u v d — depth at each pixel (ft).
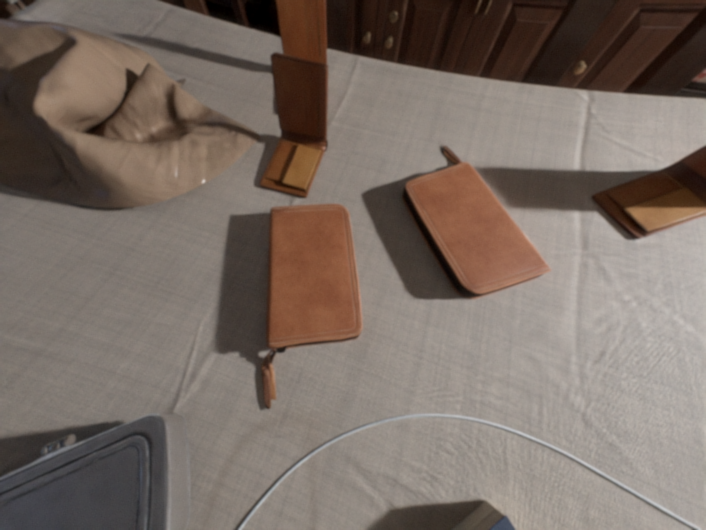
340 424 0.818
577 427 0.830
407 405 0.840
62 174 1.129
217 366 0.883
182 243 1.067
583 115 1.351
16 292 0.986
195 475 0.775
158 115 1.266
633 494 0.778
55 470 0.651
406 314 0.955
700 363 0.910
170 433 0.689
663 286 1.008
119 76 1.158
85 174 1.029
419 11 3.420
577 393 0.865
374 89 1.450
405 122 1.354
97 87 1.085
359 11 3.613
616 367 0.897
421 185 1.104
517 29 3.324
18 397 0.860
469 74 3.783
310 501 0.751
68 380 0.874
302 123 1.194
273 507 0.747
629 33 3.186
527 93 1.410
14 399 0.858
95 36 1.154
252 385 0.860
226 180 1.198
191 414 0.831
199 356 0.896
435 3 3.338
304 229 1.013
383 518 0.740
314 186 1.191
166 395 0.852
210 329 0.931
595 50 3.322
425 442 0.804
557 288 1.001
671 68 1.493
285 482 0.766
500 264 0.957
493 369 0.885
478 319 0.951
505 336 0.928
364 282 1.004
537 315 0.959
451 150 1.267
